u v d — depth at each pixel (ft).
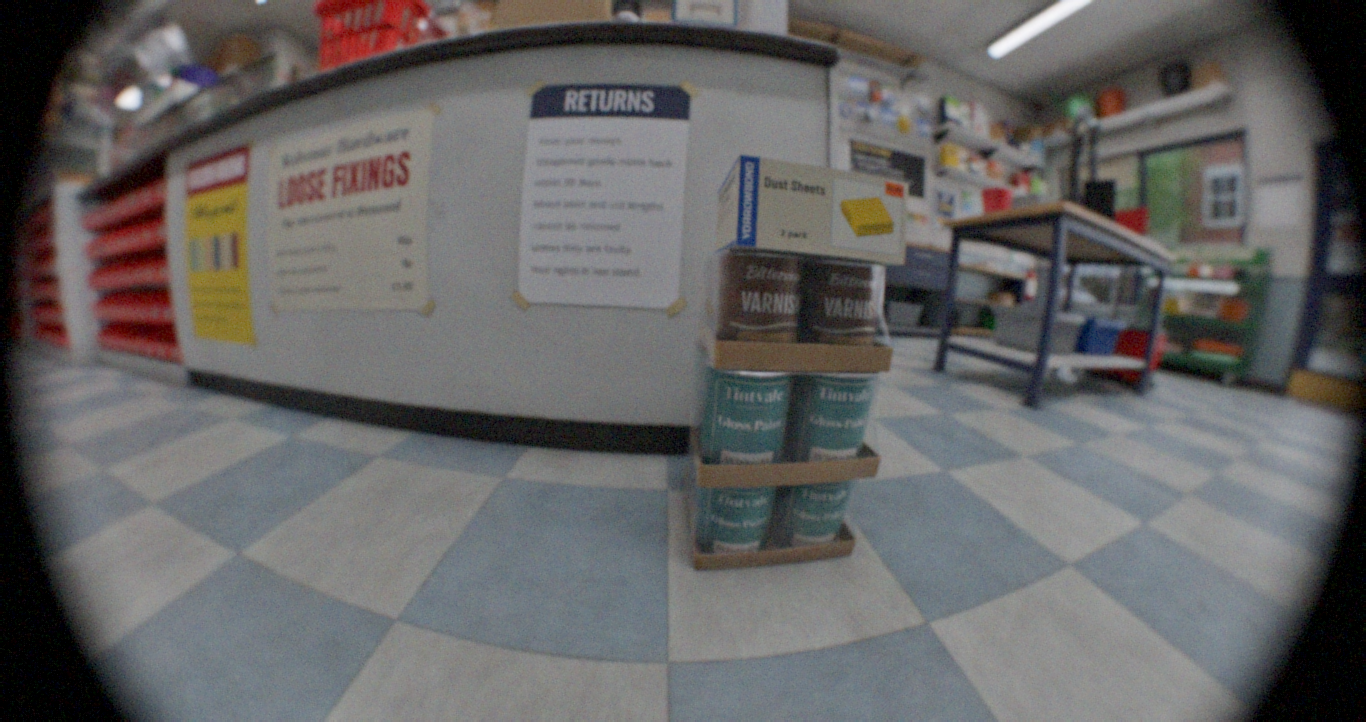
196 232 1.491
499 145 1.666
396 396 1.911
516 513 1.426
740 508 1.163
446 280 1.795
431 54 1.435
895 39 8.169
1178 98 3.641
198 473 0.933
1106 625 0.587
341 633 0.614
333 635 0.596
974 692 0.565
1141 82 4.788
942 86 8.855
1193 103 3.438
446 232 1.740
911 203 9.660
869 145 9.229
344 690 0.463
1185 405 2.563
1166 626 0.461
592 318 1.892
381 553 0.983
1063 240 2.594
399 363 1.870
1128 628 0.534
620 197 1.770
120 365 1.580
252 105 1.297
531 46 1.537
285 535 0.868
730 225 1.052
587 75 1.618
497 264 1.800
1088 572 0.834
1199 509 0.876
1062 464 1.734
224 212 1.506
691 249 1.849
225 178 1.449
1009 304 9.828
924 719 0.534
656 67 1.632
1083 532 1.065
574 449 2.110
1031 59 6.756
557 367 1.934
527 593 0.992
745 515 1.169
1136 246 2.673
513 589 0.996
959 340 4.383
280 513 0.964
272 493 1.055
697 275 1.878
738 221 0.955
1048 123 8.176
